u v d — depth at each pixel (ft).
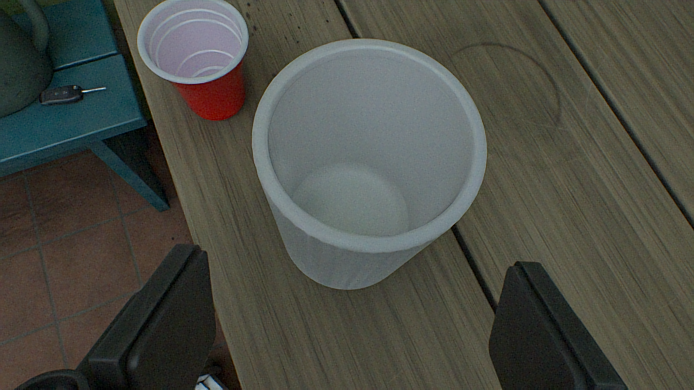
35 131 2.196
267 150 0.406
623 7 0.967
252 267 0.708
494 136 0.830
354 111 0.577
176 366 0.296
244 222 0.731
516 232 0.769
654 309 0.744
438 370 0.680
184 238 3.516
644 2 0.978
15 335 3.177
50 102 2.218
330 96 0.528
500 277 0.739
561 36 0.945
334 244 0.384
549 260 0.757
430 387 0.671
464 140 0.454
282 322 0.684
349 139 0.654
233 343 0.667
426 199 0.601
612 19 0.953
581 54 0.917
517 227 0.772
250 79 0.824
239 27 0.672
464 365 0.686
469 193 0.408
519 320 0.320
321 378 0.661
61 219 3.482
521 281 0.322
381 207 0.729
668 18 0.968
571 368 0.246
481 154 0.423
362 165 0.738
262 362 0.662
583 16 0.949
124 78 2.338
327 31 0.876
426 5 0.922
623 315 0.736
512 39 0.911
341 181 0.738
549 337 0.273
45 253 3.385
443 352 0.689
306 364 0.666
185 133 0.776
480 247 0.754
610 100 0.888
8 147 2.156
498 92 0.864
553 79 0.886
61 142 2.192
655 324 0.735
